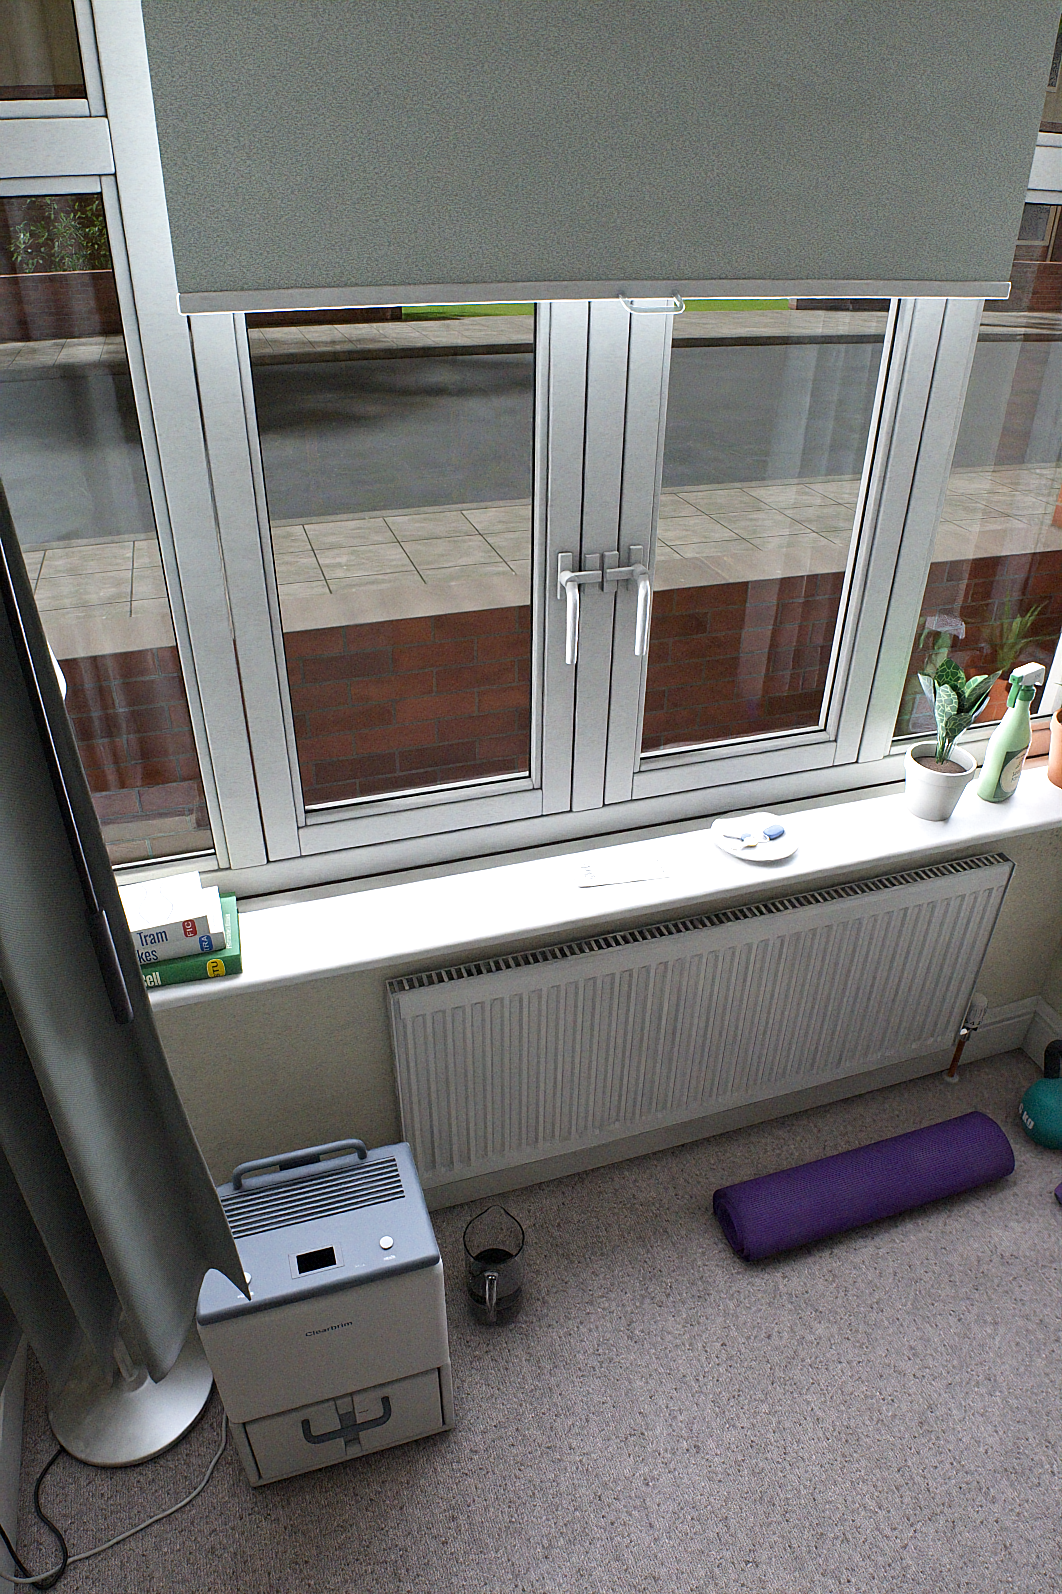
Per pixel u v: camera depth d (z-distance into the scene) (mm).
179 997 1410
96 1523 1473
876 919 1859
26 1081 921
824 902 1803
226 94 968
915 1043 2118
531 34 1021
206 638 1362
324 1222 1381
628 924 1748
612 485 1430
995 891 1927
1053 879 2070
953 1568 1433
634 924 1752
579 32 1033
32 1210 907
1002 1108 2185
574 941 1729
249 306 1071
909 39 1133
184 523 1276
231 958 1427
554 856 1699
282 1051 1652
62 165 1040
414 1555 1452
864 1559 1447
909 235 1259
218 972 1431
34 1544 1443
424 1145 1798
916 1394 1659
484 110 1046
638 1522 1495
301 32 960
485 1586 1419
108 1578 1410
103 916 817
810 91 1133
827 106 1147
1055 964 2219
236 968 1436
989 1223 1941
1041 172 1378
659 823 1831
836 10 1094
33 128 1015
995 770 1823
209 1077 1633
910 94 1167
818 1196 1887
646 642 1592
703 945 1744
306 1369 1378
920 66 1153
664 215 1158
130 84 1022
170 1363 1092
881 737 1845
